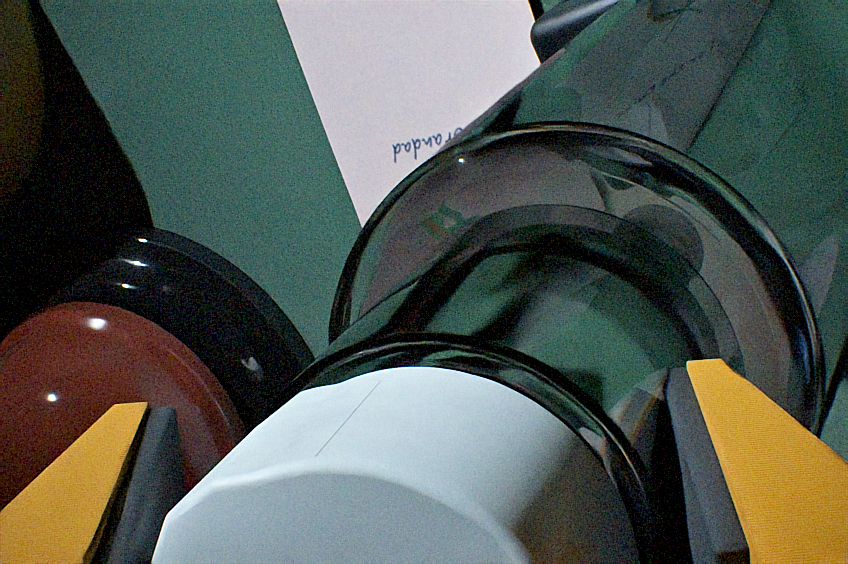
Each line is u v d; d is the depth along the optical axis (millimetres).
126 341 424
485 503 125
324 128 412
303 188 420
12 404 419
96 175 441
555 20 345
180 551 131
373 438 129
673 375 153
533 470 132
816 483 129
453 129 397
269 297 433
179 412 419
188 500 131
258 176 423
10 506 136
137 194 438
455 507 125
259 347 431
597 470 138
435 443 129
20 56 427
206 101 422
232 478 129
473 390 138
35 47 432
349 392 139
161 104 427
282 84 412
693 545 137
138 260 436
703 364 153
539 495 130
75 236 444
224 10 411
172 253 433
